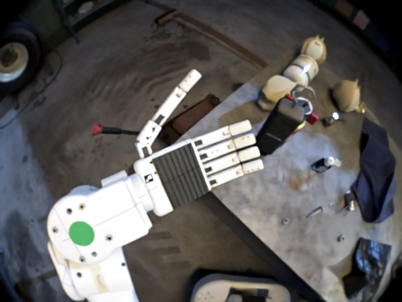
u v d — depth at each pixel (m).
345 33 2.110
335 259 0.458
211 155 0.293
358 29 2.031
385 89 1.785
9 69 1.316
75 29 1.900
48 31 1.608
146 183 0.256
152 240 1.258
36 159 1.415
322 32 2.026
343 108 0.576
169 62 1.714
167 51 1.760
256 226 0.497
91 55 1.775
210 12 2.007
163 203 0.265
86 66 1.724
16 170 1.378
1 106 1.616
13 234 1.192
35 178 1.363
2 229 1.194
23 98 1.631
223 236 1.273
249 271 1.194
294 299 1.110
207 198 1.139
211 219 1.308
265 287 0.831
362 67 1.867
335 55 1.878
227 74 1.676
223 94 1.606
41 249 1.183
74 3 1.578
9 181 1.342
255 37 1.866
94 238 0.190
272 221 0.501
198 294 0.826
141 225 0.211
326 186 0.529
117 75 1.669
